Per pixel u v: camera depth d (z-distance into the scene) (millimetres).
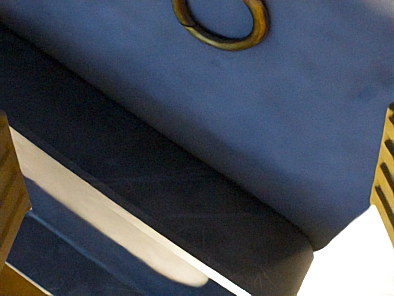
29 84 248
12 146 97
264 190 252
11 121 226
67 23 240
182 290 386
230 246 234
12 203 97
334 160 212
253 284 226
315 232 254
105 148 242
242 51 197
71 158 232
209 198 245
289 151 223
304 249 249
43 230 433
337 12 163
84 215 381
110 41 234
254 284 226
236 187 257
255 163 241
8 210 94
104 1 217
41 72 255
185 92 232
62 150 233
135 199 231
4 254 91
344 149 205
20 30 265
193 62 215
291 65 189
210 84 219
